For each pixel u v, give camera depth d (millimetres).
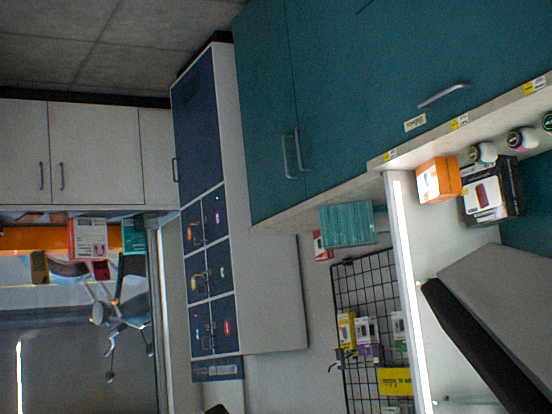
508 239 1911
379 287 2424
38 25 2785
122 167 3409
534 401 52
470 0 1525
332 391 2678
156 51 3106
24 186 3200
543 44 1358
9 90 3318
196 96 3062
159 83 3451
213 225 2905
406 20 1709
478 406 1786
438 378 1754
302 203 2229
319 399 2758
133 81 3397
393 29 1752
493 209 1788
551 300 58
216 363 2868
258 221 2518
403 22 1719
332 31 2104
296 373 2910
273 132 2421
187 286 3152
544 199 1809
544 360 52
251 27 2566
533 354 53
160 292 3870
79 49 3017
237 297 2725
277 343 2754
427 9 1644
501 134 1615
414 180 1855
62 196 3260
